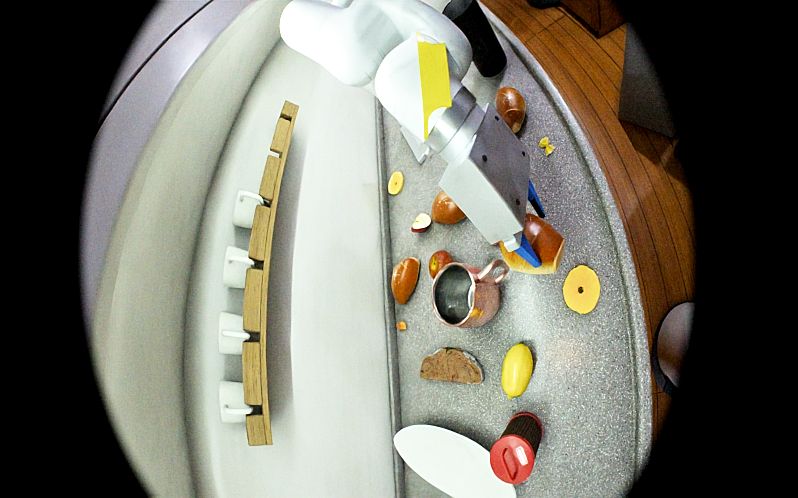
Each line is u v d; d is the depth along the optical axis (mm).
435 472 385
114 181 52
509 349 355
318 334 468
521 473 200
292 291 451
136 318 97
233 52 210
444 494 371
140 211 96
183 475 142
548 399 267
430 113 180
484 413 363
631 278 173
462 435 388
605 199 218
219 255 345
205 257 321
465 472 341
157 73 72
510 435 238
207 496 178
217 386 277
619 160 622
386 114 851
